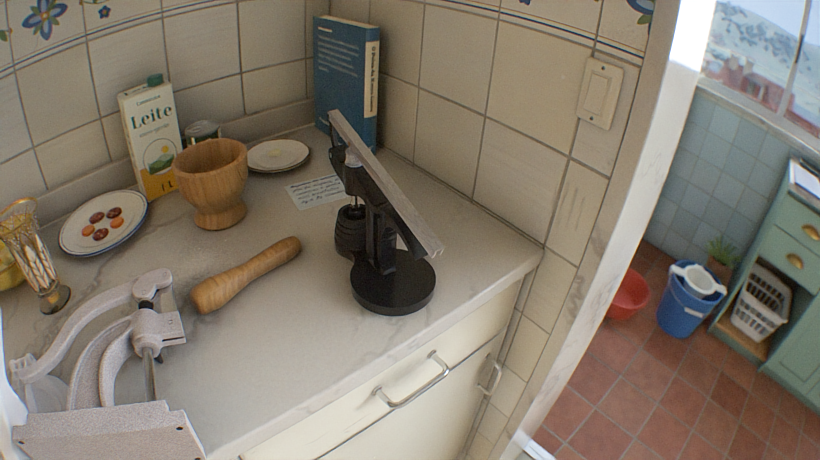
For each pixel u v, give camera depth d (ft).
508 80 1.838
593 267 1.832
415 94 2.351
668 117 1.529
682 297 4.982
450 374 2.217
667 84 1.325
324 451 1.721
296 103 2.827
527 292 2.259
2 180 1.561
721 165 5.518
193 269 1.743
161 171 2.111
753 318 5.217
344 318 1.612
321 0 2.565
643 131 1.413
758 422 4.003
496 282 1.830
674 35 1.163
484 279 1.838
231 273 1.596
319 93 2.750
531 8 1.579
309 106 2.909
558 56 1.590
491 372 2.725
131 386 1.224
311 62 2.797
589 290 1.900
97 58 1.739
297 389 1.339
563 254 1.974
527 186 1.997
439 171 2.448
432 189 2.388
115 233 1.858
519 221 2.119
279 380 1.359
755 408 4.196
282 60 2.636
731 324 5.145
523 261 1.949
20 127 1.540
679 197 6.356
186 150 1.903
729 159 5.364
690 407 4.362
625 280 6.048
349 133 1.640
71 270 1.626
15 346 1.197
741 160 5.192
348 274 1.806
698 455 3.784
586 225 1.810
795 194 3.681
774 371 4.391
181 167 1.863
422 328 1.601
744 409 4.218
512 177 2.049
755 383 4.543
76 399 0.921
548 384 2.527
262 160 2.513
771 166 4.778
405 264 1.807
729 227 5.729
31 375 0.911
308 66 2.799
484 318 2.116
